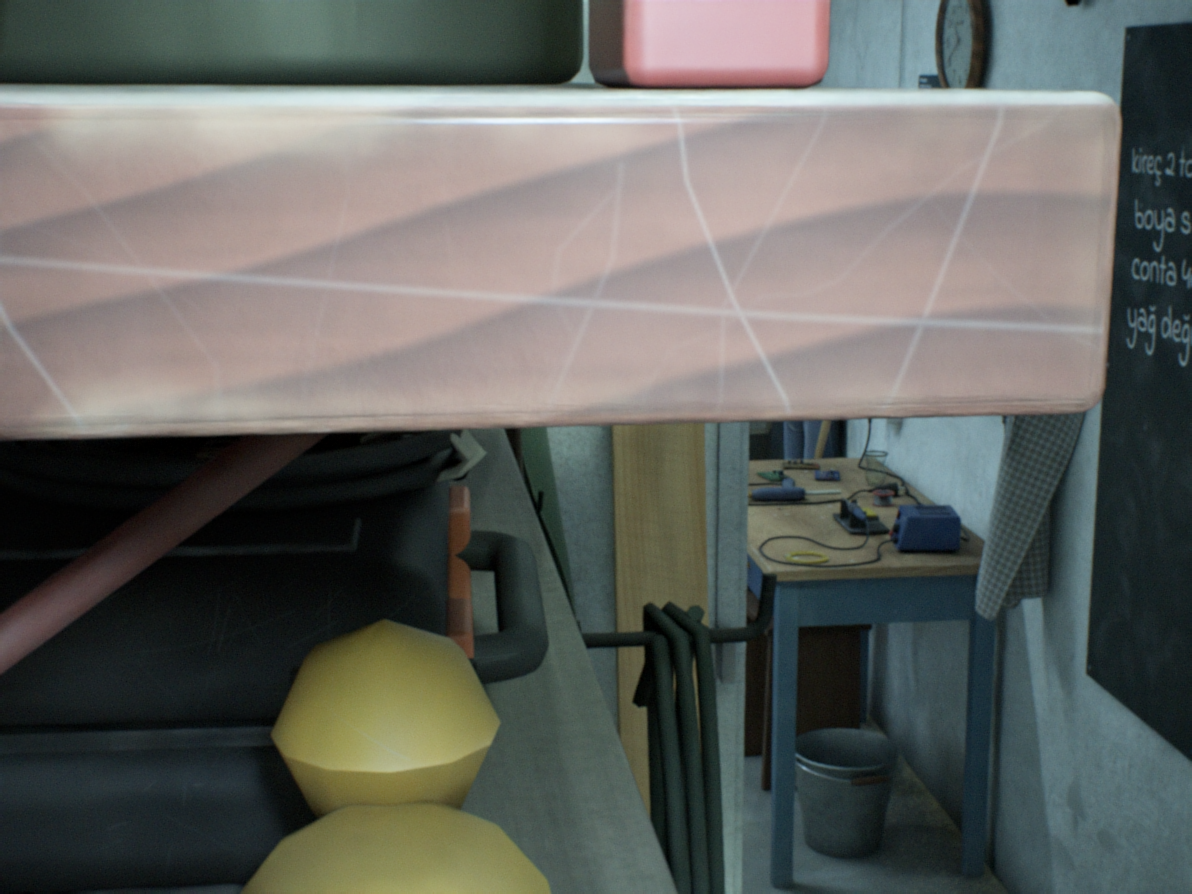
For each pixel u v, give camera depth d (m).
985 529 4.054
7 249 0.109
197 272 0.111
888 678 4.874
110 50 0.216
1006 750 3.958
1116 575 3.300
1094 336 0.119
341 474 0.394
